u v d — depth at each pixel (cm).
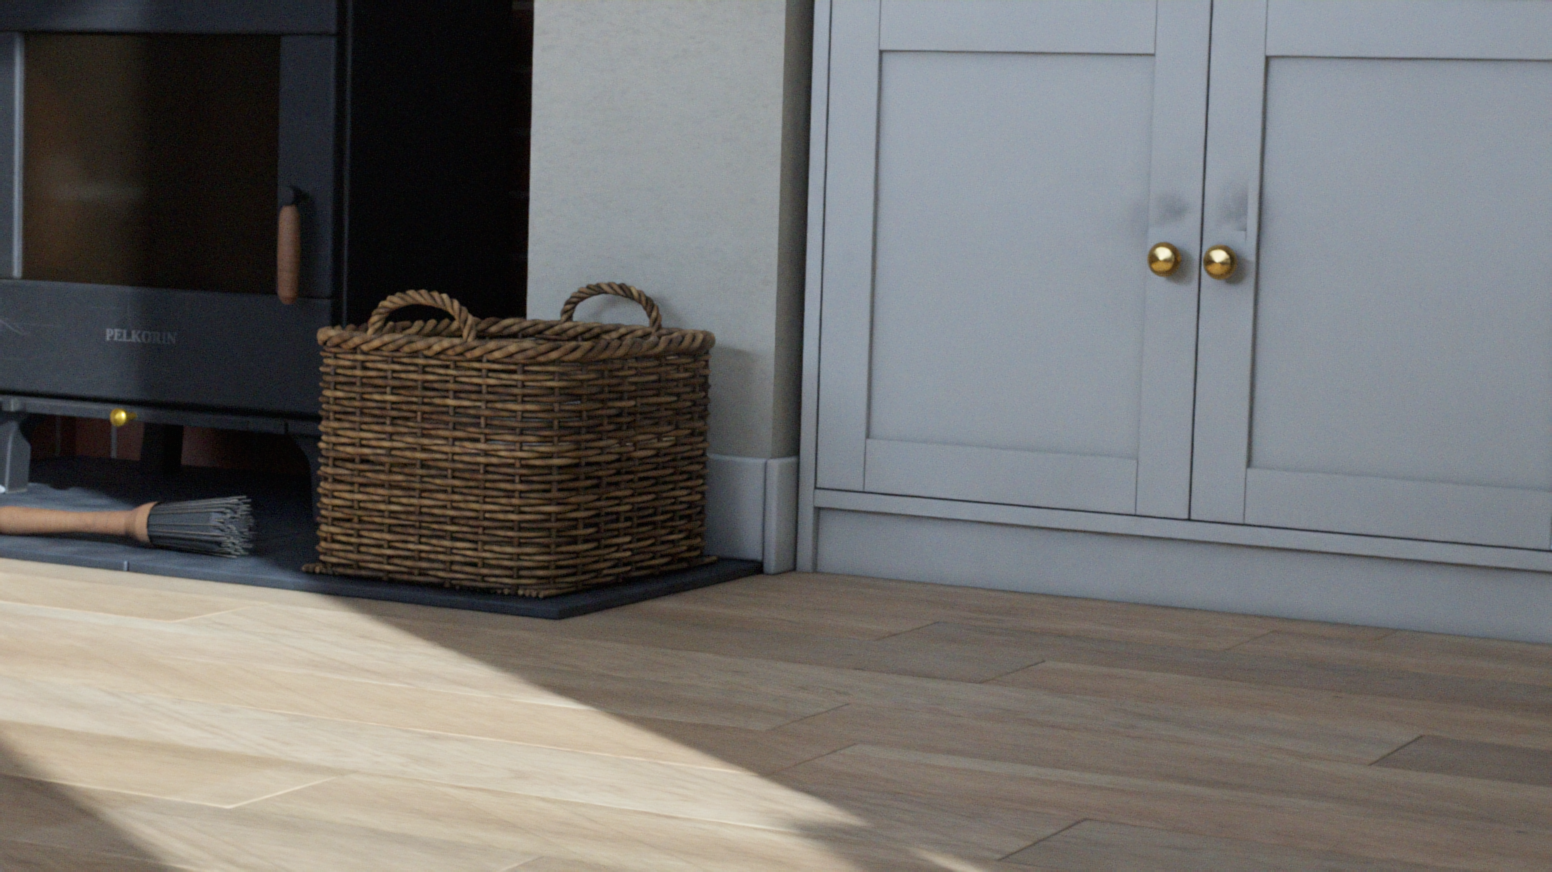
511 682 256.9
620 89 332.0
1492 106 293.9
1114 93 310.9
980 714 249.0
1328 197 301.7
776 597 310.3
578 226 335.4
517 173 379.4
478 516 297.7
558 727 237.8
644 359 332.8
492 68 366.7
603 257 334.3
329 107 340.1
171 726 233.4
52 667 257.1
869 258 323.4
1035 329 316.4
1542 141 292.0
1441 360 297.7
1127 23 309.0
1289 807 216.7
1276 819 212.6
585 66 333.7
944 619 299.1
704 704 249.5
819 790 217.4
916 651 279.4
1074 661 276.8
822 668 268.7
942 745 235.5
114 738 228.0
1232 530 307.5
